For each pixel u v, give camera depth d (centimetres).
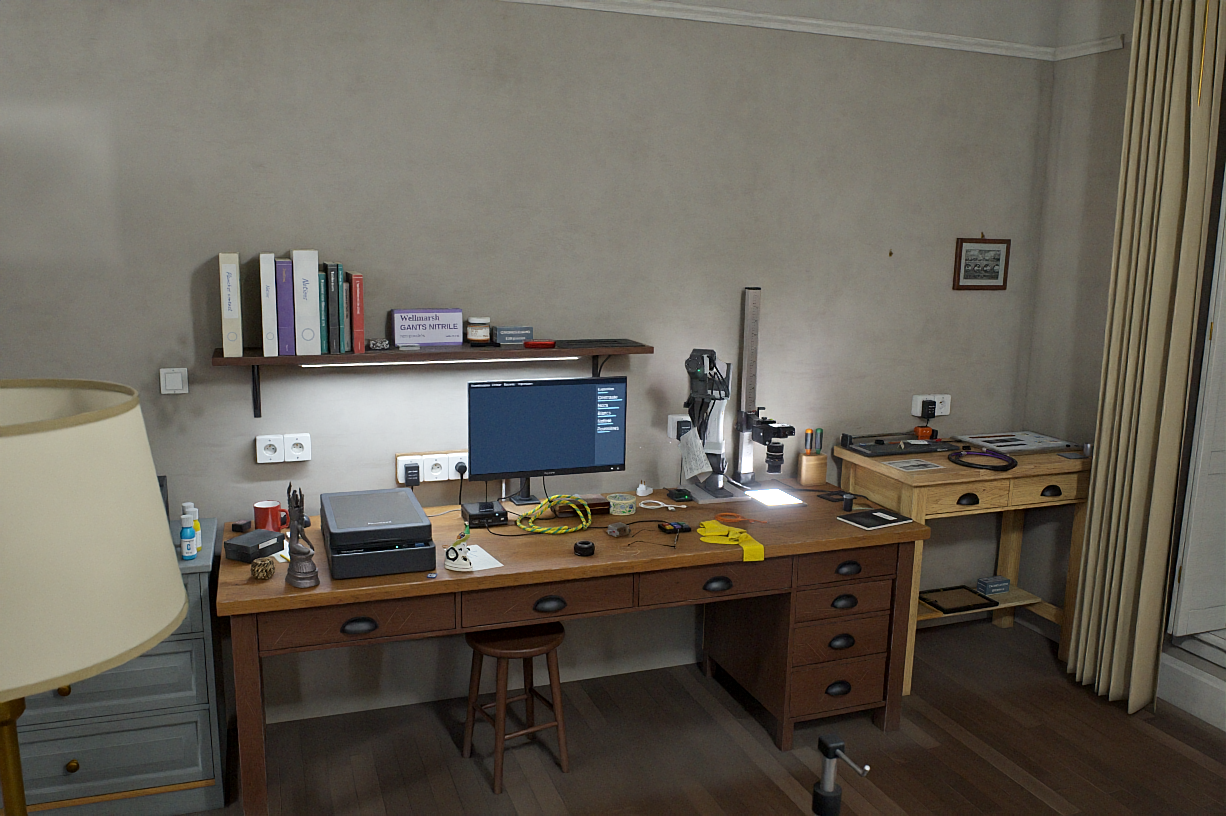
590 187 332.8
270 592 248.1
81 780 262.5
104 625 86.0
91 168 279.5
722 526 310.1
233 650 247.5
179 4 279.9
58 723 257.1
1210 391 314.7
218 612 241.2
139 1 276.1
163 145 285.1
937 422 401.6
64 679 82.7
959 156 382.7
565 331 338.7
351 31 297.6
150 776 268.3
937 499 345.5
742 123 348.1
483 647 284.5
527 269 330.2
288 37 291.7
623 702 347.4
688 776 299.9
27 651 80.7
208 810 275.8
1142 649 325.7
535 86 320.2
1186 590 327.5
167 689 266.3
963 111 379.7
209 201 292.2
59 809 261.3
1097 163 373.3
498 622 272.4
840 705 320.0
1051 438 394.2
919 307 388.4
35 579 81.3
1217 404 317.5
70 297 283.5
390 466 325.6
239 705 250.5
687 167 343.7
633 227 340.7
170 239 290.2
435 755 309.2
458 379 328.5
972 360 402.3
